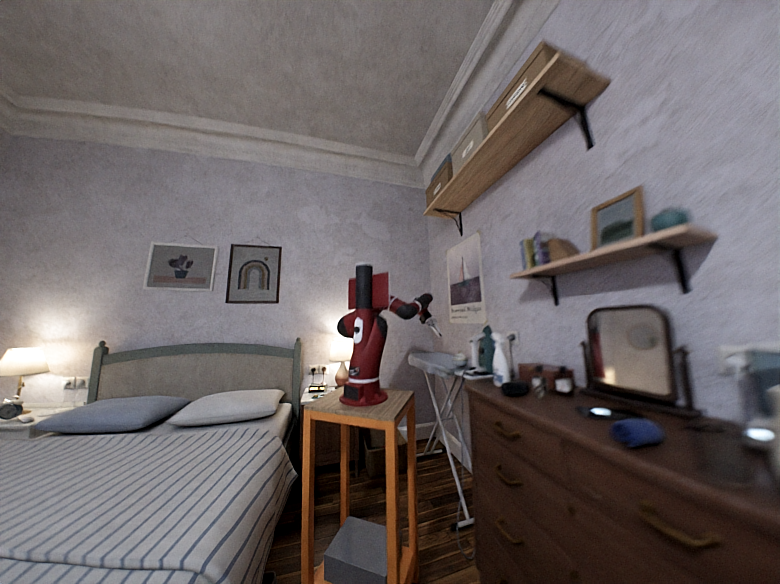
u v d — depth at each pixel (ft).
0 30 3.312
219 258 6.133
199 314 5.786
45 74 4.295
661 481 1.198
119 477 2.425
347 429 3.527
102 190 5.546
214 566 1.580
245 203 6.560
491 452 2.674
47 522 1.715
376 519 3.984
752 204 1.651
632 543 1.320
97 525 1.766
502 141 3.664
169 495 2.204
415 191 8.350
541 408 2.246
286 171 7.070
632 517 1.339
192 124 5.903
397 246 7.766
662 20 2.124
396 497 2.298
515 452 2.329
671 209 1.949
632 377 2.216
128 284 5.424
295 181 7.103
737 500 0.917
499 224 4.661
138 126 5.809
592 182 2.921
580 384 3.013
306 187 7.175
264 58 4.534
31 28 3.444
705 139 1.907
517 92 3.075
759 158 1.598
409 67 4.816
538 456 2.055
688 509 1.099
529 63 2.848
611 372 2.400
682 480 1.114
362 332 3.059
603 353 2.502
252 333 6.079
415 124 6.313
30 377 4.559
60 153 5.363
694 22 1.885
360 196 7.671
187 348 5.393
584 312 3.003
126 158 5.821
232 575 1.626
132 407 4.026
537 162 3.769
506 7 3.675
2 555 1.373
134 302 5.405
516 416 2.309
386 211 7.864
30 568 1.357
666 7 2.075
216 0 3.553
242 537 1.941
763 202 1.592
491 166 4.279
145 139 5.937
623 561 1.351
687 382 1.854
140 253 5.602
